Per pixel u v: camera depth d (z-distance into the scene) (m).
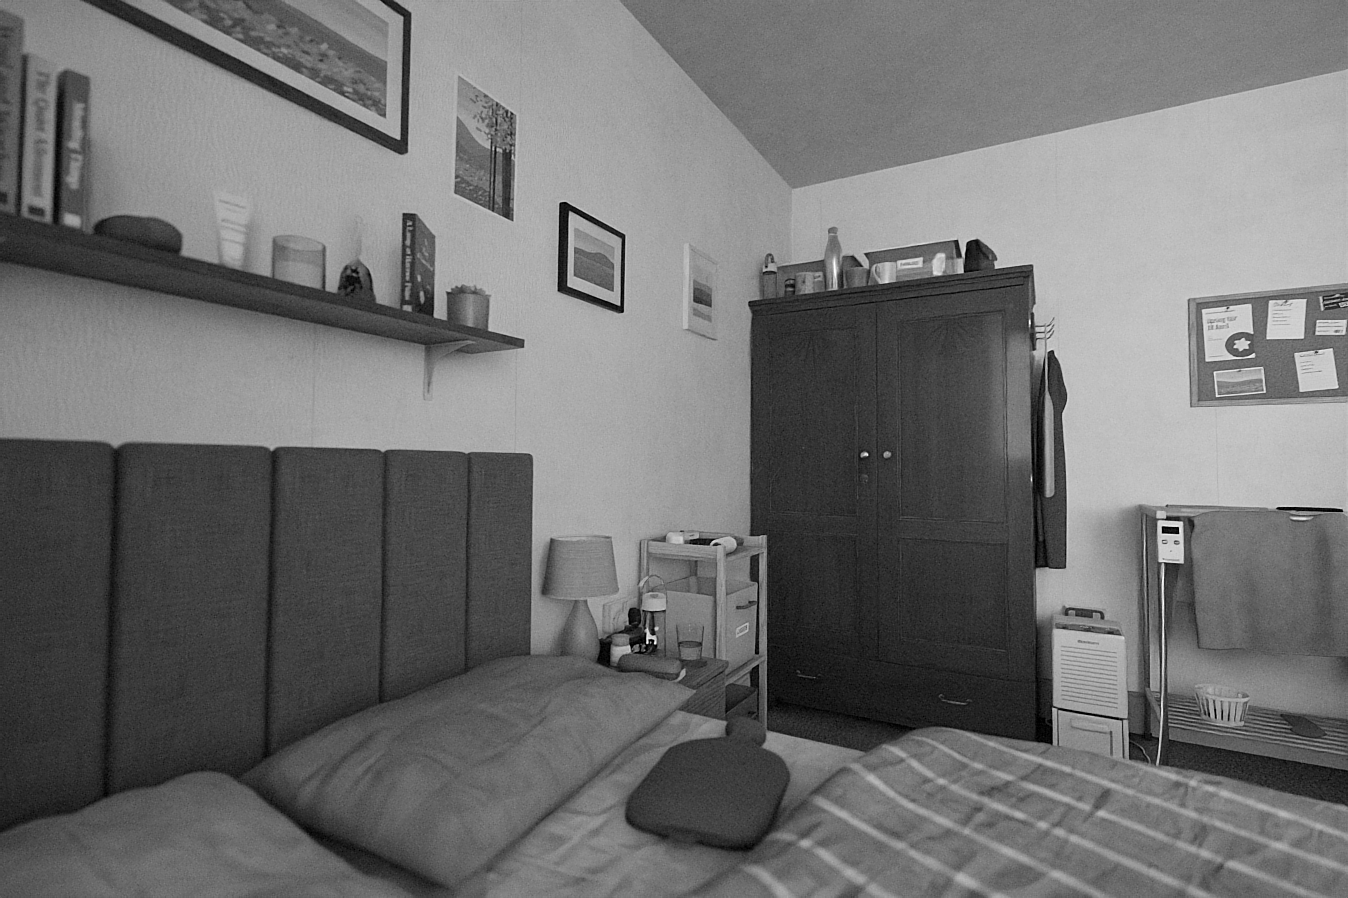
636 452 2.148
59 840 0.670
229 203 1.003
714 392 2.658
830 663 2.724
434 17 1.456
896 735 2.631
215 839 0.672
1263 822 0.792
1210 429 2.593
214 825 0.697
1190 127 2.659
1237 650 2.529
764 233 3.155
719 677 1.744
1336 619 2.002
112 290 0.947
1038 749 0.992
